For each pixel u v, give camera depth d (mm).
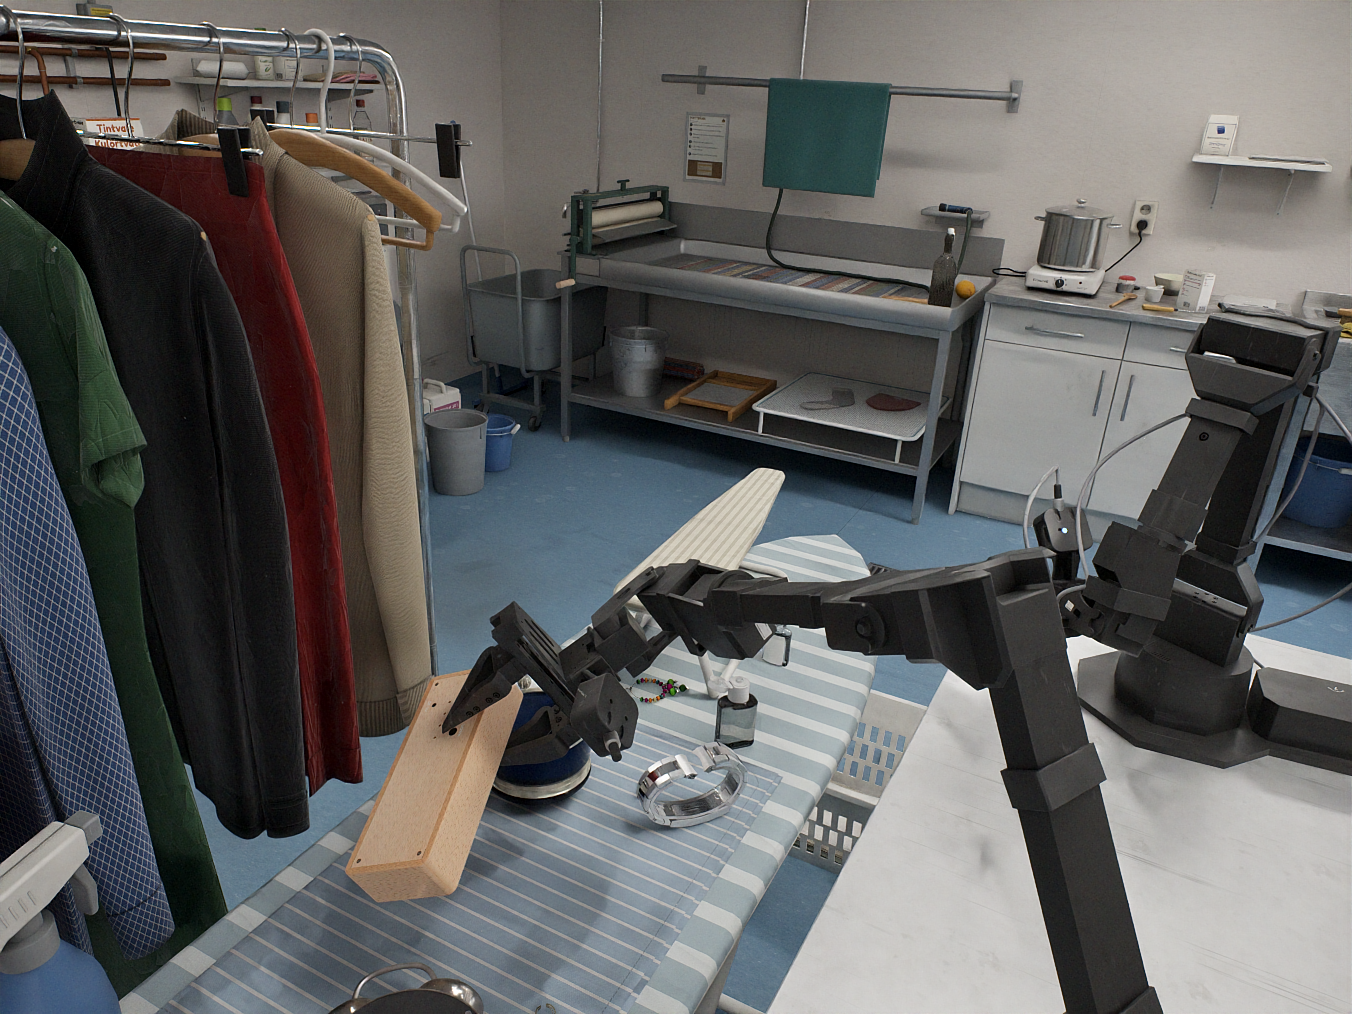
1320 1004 744
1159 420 3451
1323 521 3474
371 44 1161
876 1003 725
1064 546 994
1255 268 3658
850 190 3938
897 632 512
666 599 757
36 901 568
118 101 3143
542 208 5015
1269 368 940
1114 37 3621
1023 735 483
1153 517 924
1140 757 1015
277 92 3744
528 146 4931
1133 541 902
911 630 497
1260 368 946
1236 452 984
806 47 4143
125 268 821
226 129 870
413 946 785
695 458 4376
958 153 4004
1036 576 509
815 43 4121
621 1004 745
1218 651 1031
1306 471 3451
